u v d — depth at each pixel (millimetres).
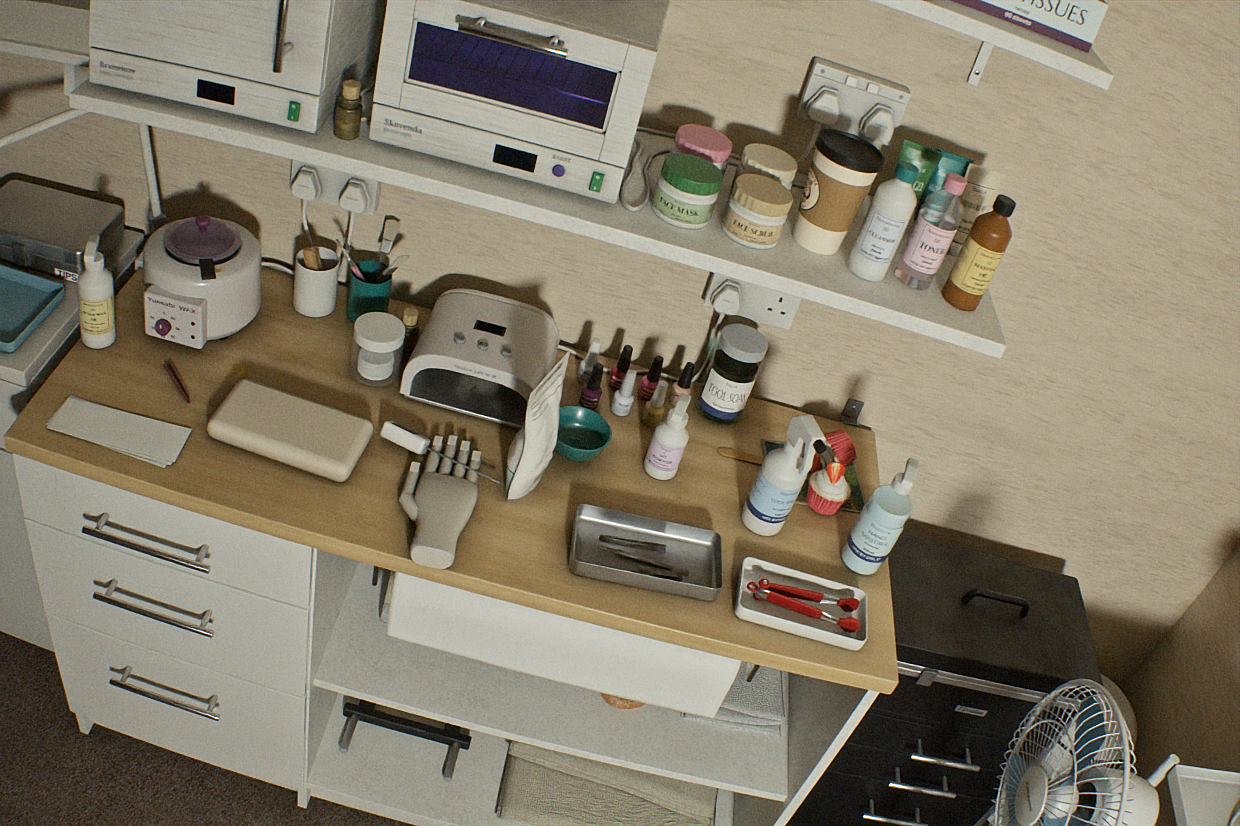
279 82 1266
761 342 1692
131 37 1241
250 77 1264
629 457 1640
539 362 1620
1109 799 1204
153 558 1466
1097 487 1896
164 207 1756
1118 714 1165
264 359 1600
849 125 1506
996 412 1822
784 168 1422
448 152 1326
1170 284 1623
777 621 1430
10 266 1608
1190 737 1912
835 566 1568
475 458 1526
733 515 1599
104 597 1478
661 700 1527
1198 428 1787
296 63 1248
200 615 1532
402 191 1693
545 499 1526
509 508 1495
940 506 1966
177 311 1517
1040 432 1836
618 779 1951
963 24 1176
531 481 1510
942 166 1457
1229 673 1847
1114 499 1909
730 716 1784
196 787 1850
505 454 1576
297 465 1434
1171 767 1416
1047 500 1929
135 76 1275
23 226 1596
